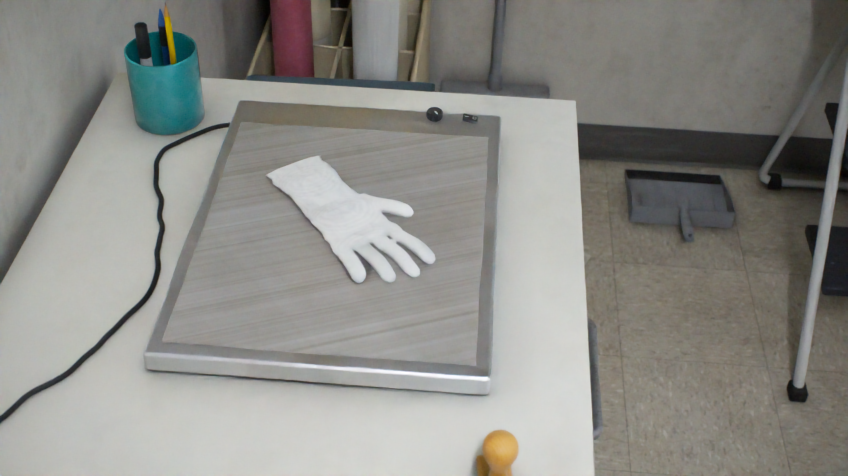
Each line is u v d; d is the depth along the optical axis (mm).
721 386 2260
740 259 2567
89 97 1459
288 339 1088
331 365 1064
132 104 1454
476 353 1080
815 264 2149
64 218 1270
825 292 2152
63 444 1019
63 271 1201
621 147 2837
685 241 2613
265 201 1256
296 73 2214
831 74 2655
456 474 1001
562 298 1184
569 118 1450
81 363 1093
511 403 1068
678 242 2610
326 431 1037
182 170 1345
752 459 2117
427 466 1008
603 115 2783
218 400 1064
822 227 2126
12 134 1226
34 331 1130
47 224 1262
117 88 1483
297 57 2192
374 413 1055
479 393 1066
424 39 2398
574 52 2674
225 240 1202
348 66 2327
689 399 2231
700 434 2161
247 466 1004
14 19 1211
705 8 2571
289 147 1338
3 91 1196
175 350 1075
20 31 1229
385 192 1273
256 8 2475
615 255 2569
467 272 1170
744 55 2641
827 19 2563
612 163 2848
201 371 1079
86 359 1099
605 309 2428
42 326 1136
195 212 1284
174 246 1236
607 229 2641
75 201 1295
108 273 1200
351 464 1008
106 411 1050
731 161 2836
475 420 1051
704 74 2684
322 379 1072
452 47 2693
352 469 1003
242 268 1167
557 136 1417
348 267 1159
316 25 2320
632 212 2647
